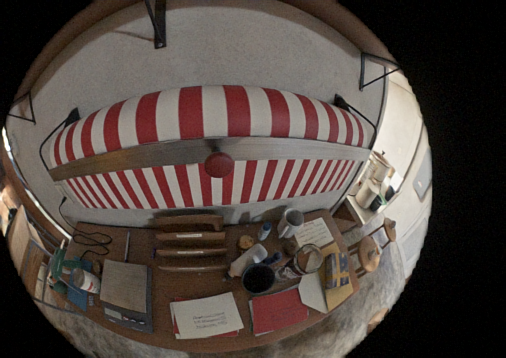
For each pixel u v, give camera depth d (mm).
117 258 384
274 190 211
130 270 324
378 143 1226
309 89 205
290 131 139
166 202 210
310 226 473
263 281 317
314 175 196
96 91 169
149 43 134
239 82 207
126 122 123
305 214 521
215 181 188
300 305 247
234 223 521
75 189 173
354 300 473
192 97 126
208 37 143
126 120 123
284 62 172
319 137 144
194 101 126
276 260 374
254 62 179
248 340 192
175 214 453
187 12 99
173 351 438
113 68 149
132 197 197
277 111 130
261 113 130
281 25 112
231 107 128
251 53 166
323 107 135
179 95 127
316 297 247
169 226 433
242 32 136
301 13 72
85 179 162
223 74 196
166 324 233
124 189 184
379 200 369
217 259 402
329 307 196
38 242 262
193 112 127
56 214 455
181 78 194
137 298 258
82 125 120
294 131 139
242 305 290
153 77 184
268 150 143
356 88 169
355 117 143
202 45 154
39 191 311
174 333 212
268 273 302
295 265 227
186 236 390
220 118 130
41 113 120
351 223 991
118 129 124
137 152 131
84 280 206
